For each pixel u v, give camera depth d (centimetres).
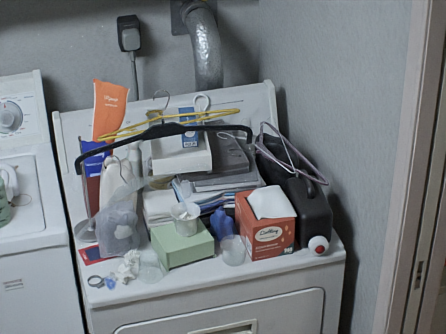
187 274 228.6
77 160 227.1
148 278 227.4
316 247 230.6
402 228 207.7
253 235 227.1
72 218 249.5
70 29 285.1
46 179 267.2
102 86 234.7
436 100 187.5
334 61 235.7
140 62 299.6
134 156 251.6
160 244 228.3
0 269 247.4
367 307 240.9
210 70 280.4
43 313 261.5
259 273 230.4
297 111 276.7
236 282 231.1
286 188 242.7
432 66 181.8
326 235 234.0
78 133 266.9
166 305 228.9
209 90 278.3
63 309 262.7
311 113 263.1
